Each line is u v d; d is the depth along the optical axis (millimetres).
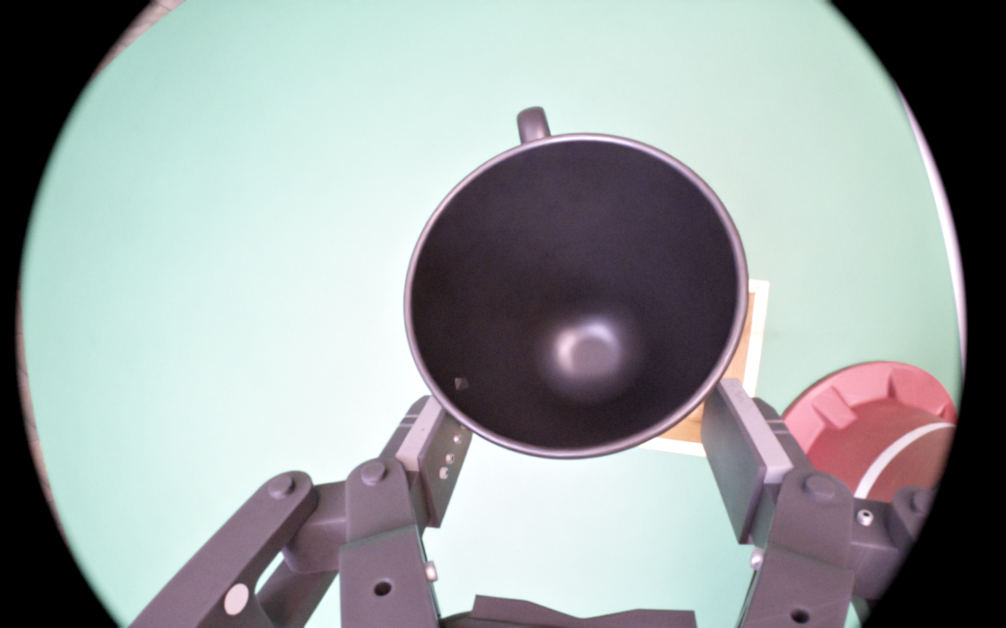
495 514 392
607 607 369
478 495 395
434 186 396
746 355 263
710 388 82
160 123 483
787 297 327
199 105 465
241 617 61
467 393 117
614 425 141
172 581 60
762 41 321
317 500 82
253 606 64
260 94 442
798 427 318
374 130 409
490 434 94
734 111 331
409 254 404
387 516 72
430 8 391
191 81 469
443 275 126
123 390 511
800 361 326
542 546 382
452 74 388
